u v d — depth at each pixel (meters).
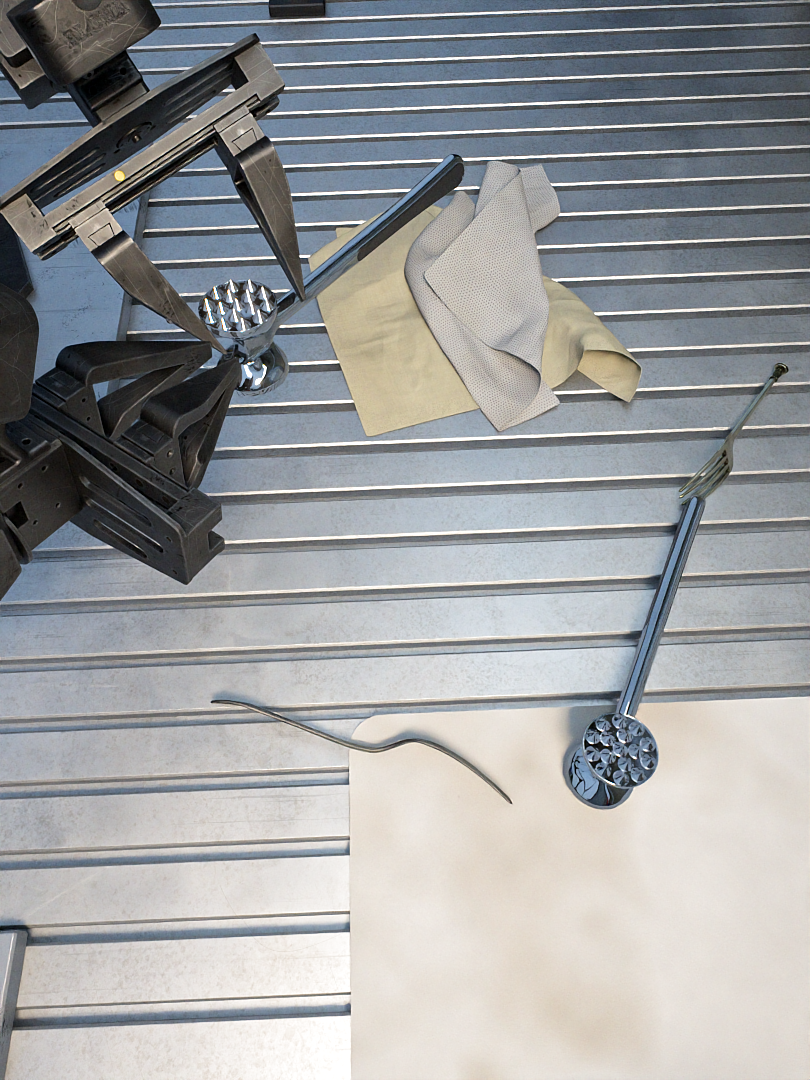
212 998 0.419
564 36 0.830
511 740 0.477
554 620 0.517
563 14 0.848
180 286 0.662
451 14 0.844
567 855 0.446
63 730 0.488
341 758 0.477
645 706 0.486
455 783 0.466
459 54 0.809
